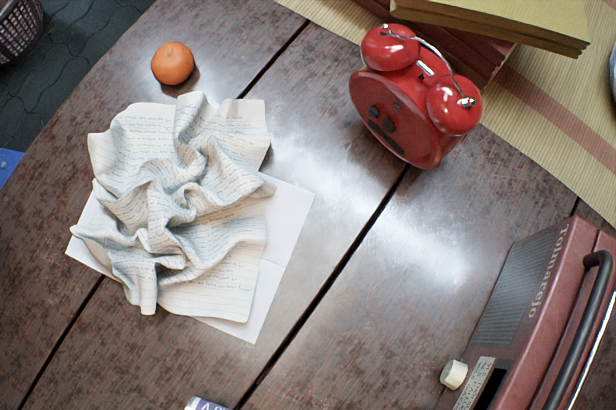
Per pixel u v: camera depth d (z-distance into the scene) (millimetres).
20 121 1194
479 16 396
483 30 418
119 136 474
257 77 533
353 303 464
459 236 481
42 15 1254
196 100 468
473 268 473
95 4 1302
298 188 494
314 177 497
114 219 456
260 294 465
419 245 479
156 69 497
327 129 512
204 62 534
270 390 440
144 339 452
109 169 462
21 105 1208
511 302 394
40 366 440
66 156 503
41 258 472
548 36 396
